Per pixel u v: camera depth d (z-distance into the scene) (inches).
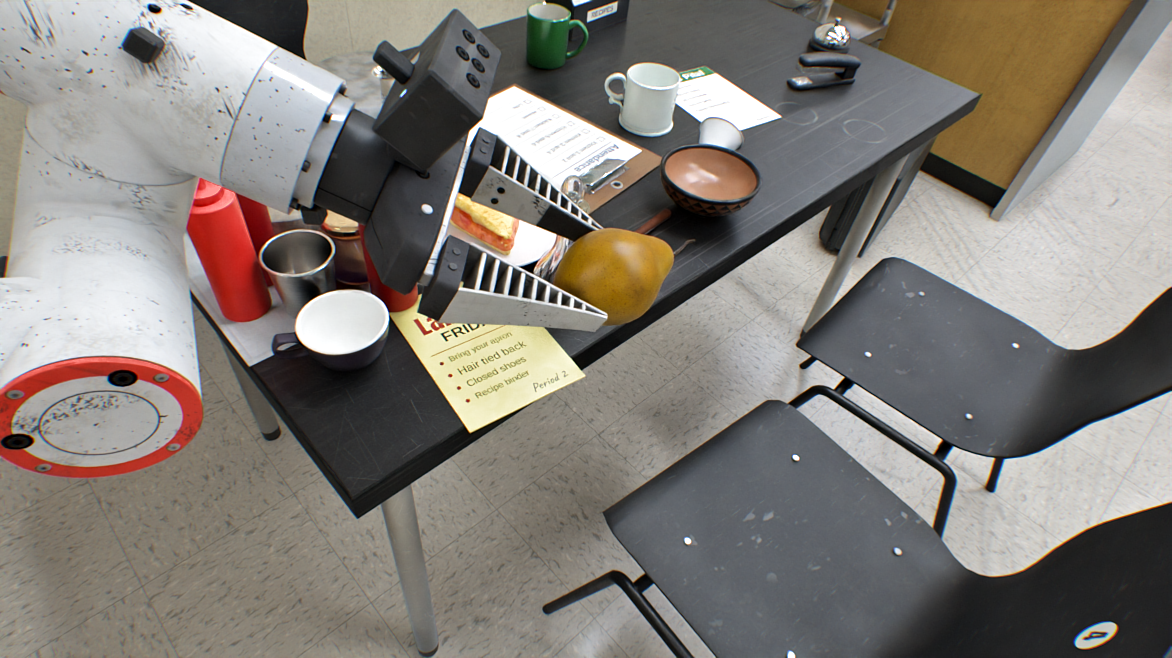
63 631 48.29
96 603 49.75
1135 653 22.93
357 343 30.26
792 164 44.03
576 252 16.17
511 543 55.64
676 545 37.72
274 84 12.88
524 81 48.47
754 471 41.59
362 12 71.42
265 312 31.20
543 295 15.07
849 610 36.19
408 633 50.20
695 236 38.04
